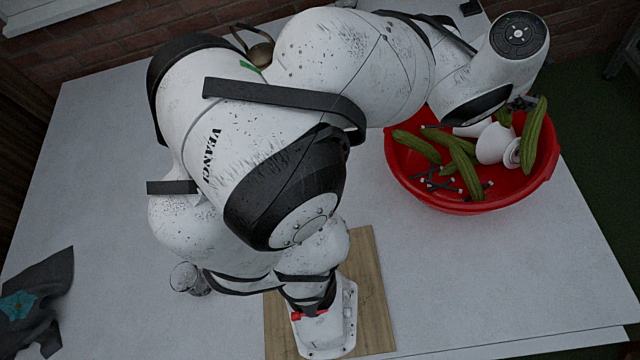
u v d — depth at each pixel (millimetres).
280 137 266
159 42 1593
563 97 1956
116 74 1547
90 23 1478
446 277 867
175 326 968
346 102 288
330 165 271
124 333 992
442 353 800
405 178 854
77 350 1001
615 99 1882
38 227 1246
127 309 1024
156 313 998
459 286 851
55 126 1480
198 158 278
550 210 883
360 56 284
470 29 1206
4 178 1574
